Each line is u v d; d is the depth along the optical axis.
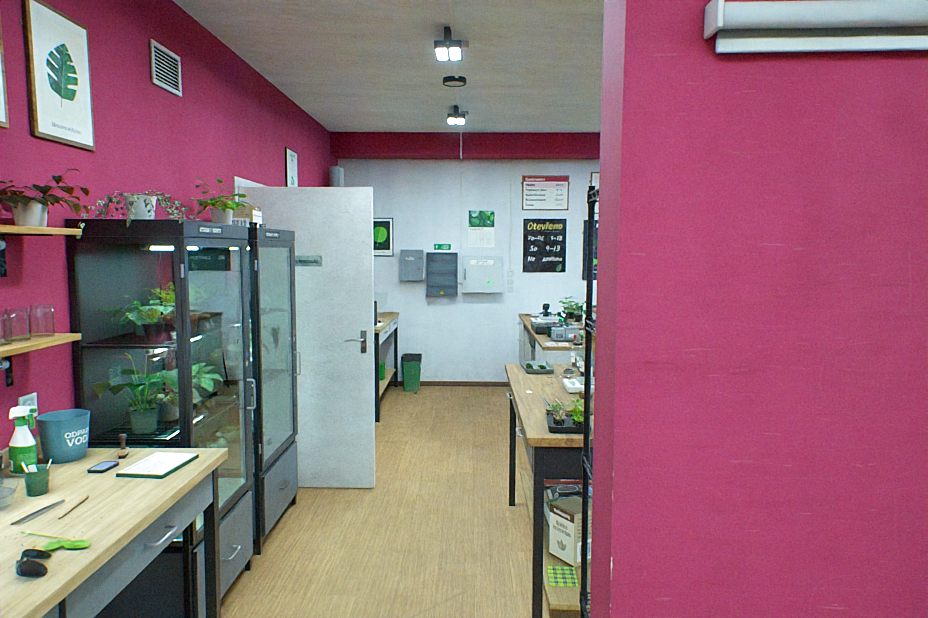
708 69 1.172
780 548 1.251
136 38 2.984
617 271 1.211
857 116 1.177
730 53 1.169
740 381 1.223
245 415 3.148
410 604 2.975
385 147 7.013
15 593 1.376
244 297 3.116
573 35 3.828
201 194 3.685
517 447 5.308
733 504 1.245
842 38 1.141
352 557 3.420
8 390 2.174
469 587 3.123
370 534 3.692
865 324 1.211
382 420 6.121
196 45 3.624
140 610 2.600
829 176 1.187
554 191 7.412
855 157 1.183
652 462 1.239
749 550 1.253
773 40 1.142
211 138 3.826
